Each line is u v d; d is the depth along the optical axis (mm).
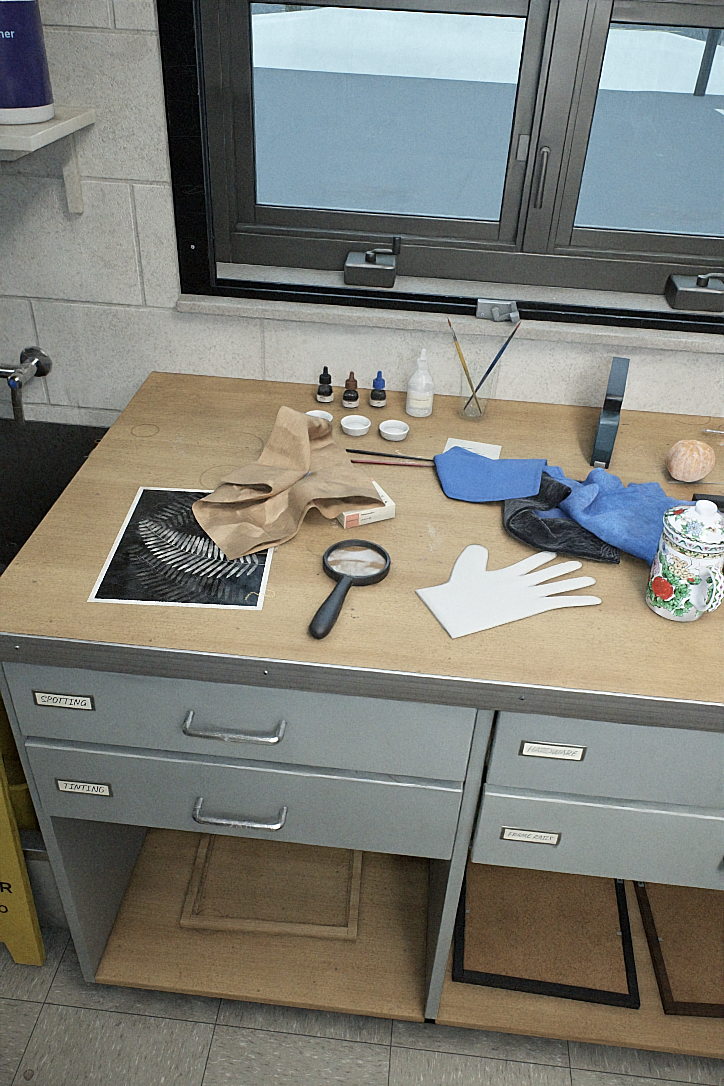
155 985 1419
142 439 1295
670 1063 1434
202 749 1031
